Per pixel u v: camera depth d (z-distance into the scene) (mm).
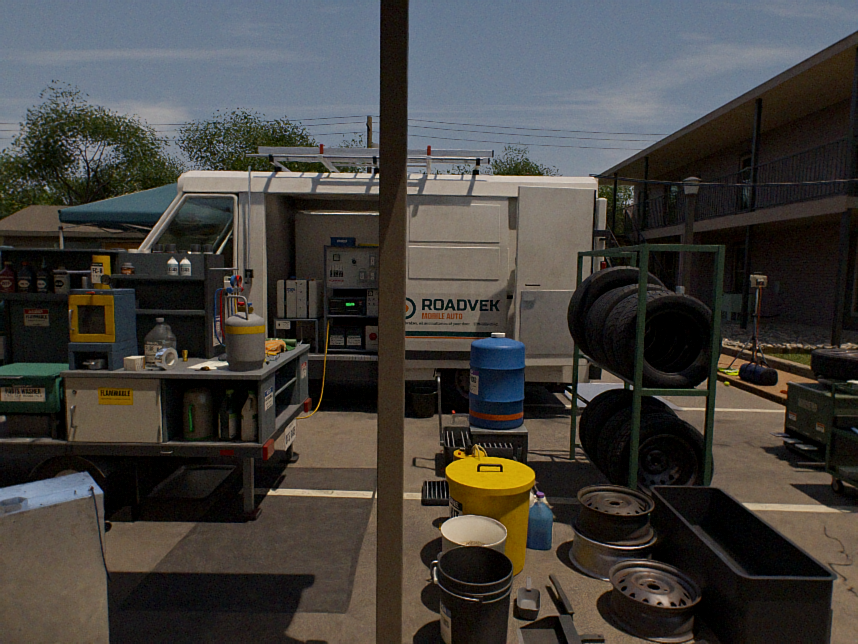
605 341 3501
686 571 2643
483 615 2109
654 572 2583
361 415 5855
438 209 5730
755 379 7320
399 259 1857
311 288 5974
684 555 2666
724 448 4936
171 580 2731
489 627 2123
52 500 1669
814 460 4653
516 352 3551
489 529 2672
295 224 7001
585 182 5782
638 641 2333
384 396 1901
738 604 2213
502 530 2601
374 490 3879
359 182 5760
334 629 2380
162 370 3291
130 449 3256
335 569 2854
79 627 1725
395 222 1846
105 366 3306
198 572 2806
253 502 3452
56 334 3830
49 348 3839
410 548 3081
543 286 5592
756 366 7353
